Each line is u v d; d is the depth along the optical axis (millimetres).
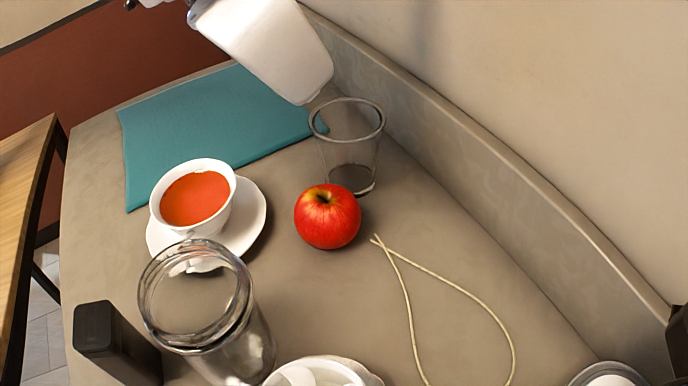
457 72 384
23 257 403
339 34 553
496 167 355
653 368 216
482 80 354
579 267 287
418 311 350
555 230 306
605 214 266
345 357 323
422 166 485
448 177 439
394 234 416
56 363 1140
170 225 363
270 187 478
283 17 204
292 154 520
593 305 279
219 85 664
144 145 555
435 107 409
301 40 216
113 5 1184
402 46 455
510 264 376
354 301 363
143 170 513
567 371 282
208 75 695
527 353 305
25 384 1056
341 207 371
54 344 1202
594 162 262
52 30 1084
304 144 533
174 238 417
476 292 358
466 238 405
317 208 369
